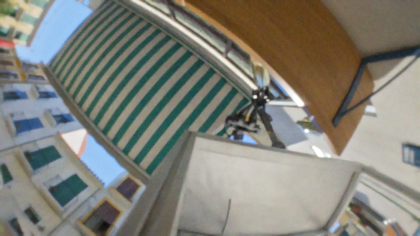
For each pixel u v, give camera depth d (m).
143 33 2.014
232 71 2.044
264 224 0.496
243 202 0.475
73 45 1.810
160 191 0.139
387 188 0.568
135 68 1.986
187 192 0.468
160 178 0.154
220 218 0.488
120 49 1.954
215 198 0.471
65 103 1.662
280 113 1.929
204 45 1.984
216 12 0.332
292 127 1.979
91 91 1.895
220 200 0.473
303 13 0.321
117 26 1.940
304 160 0.409
